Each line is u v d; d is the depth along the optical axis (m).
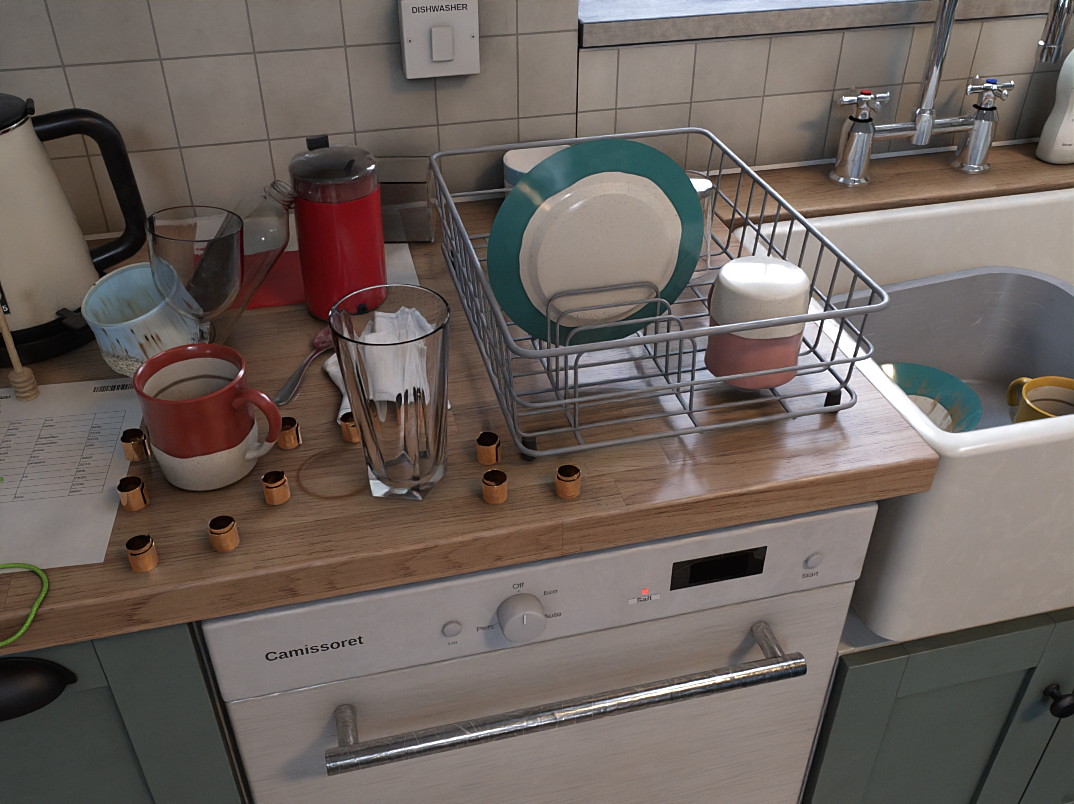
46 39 1.043
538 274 0.854
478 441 0.829
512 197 0.827
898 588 0.958
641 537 0.803
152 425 0.765
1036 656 1.098
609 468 0.823
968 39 1.306
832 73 1.286
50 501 0.790
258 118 1.142
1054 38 1.040
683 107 1.263
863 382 0.926
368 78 1.147
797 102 1.298
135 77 1.085
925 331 1.250
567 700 0.878
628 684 0.959
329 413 0.887
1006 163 1.359
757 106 1.287
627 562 0.854
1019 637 1.067
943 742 1.172
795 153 1.341
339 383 0.911
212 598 0.729
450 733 0.849
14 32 1.032
